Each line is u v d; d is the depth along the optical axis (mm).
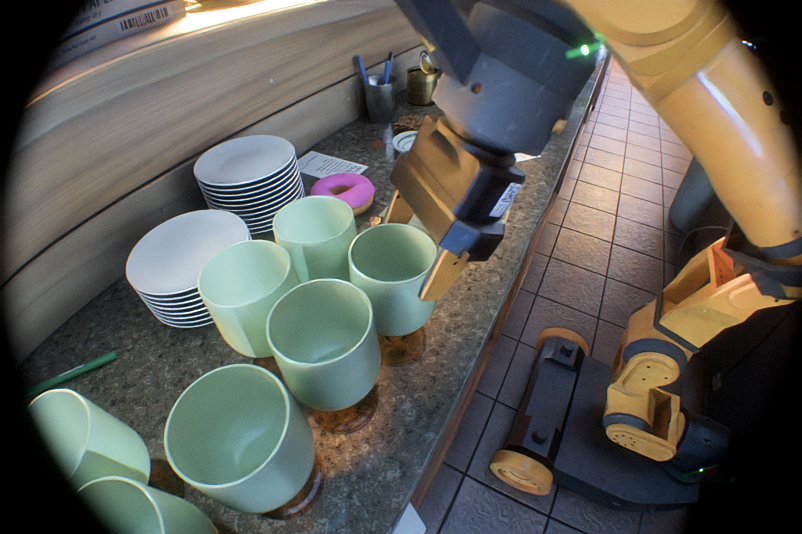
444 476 1156
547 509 1069
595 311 1655
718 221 1630
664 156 2803
